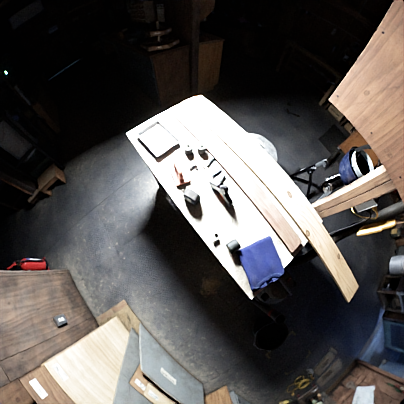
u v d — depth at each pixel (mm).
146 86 1848
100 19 2110
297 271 1524
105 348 838
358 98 298
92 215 1601
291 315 1380
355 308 1360
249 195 792
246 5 1842
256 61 2739
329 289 1458
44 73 1579
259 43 2641
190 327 1335
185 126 901
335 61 1626
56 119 1838
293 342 1277
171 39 1293
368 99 268
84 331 1001
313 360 1173
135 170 1774
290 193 808
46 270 1057
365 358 1043
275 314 848
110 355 817
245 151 866
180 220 1636
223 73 2442
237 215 781
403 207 402
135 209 1646
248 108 2151
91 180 1720
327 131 2174
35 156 1289
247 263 694
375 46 127
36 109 1312
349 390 690
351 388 696
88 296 1343
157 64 1342
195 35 1178
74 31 1933
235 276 700
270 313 908
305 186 1817
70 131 1955
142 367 793
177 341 1281
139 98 2150
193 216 771
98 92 2242
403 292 905
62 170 1749
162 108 2004
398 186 308
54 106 1921
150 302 1389
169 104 2018
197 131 892
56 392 236
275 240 753
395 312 1088
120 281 1427
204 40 1355
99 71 2524
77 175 1734
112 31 1767
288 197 800
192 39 1215
